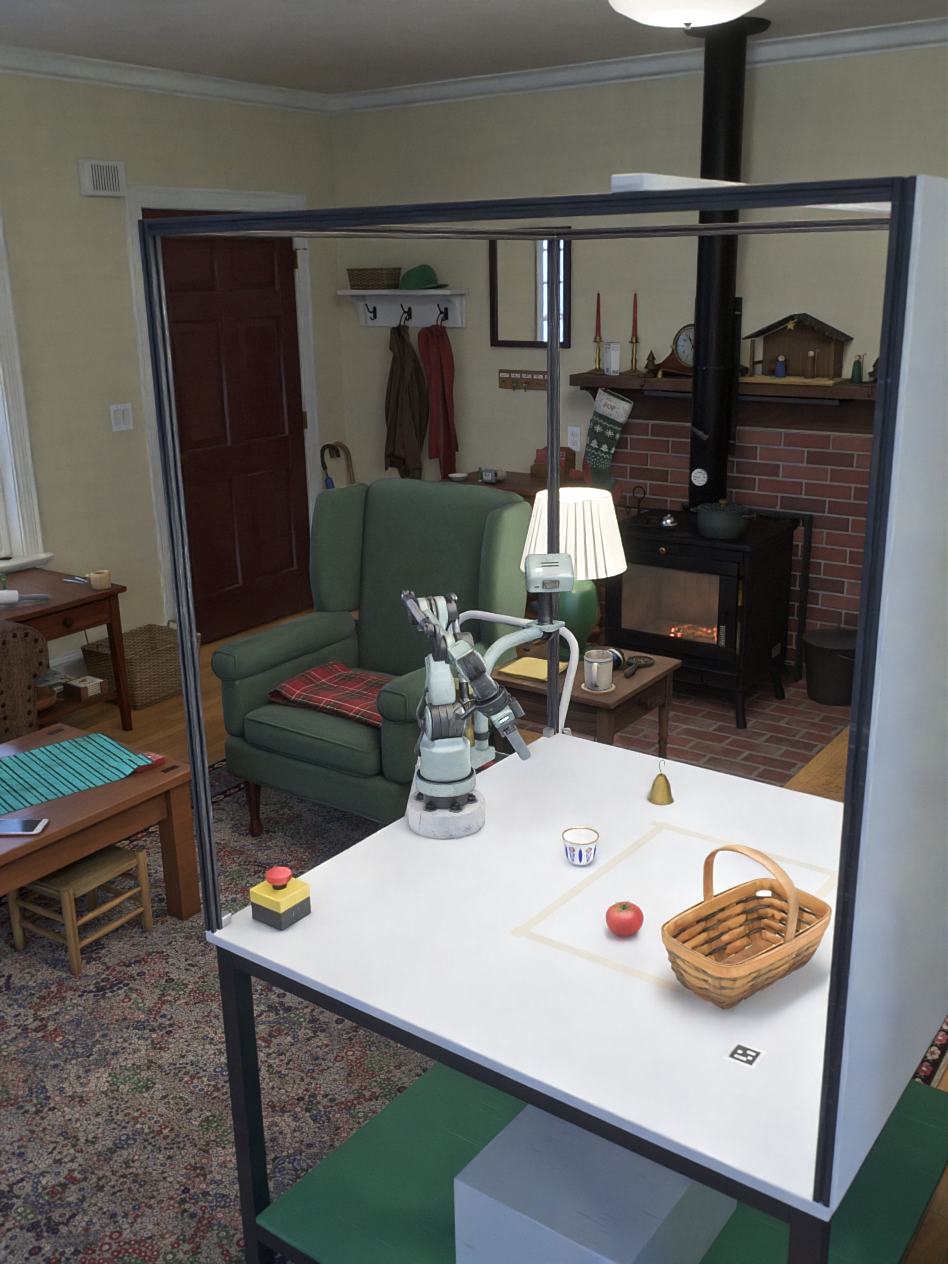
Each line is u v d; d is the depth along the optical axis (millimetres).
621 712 3373
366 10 3984
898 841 1271
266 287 5866
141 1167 2448
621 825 2207
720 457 4729
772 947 1640
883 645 1112
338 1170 2120
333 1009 1752
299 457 6219
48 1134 2547
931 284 1055
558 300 2372
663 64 4922
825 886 1979
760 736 4635
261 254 5790
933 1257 2200
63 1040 2857
